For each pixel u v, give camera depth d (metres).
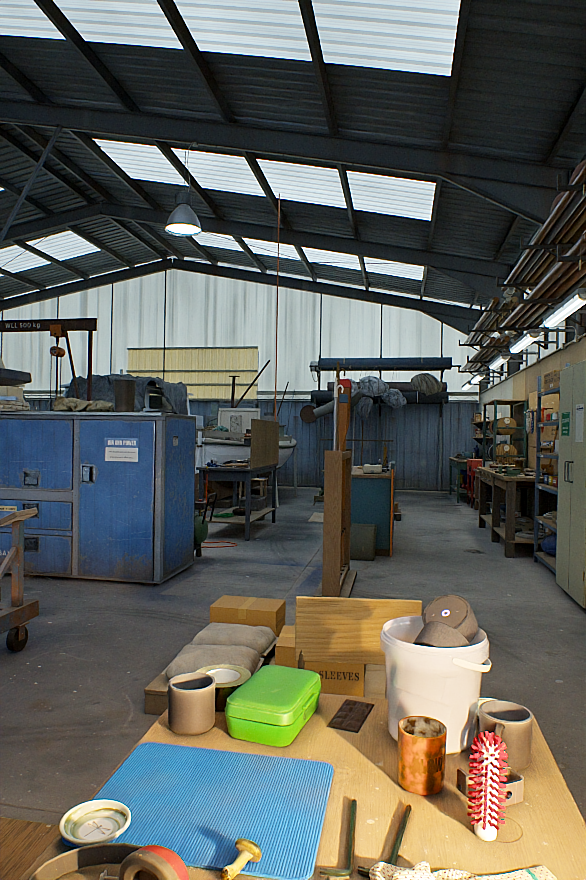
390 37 5.523
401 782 0.964
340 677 2.683
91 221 13.429
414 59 5.778
